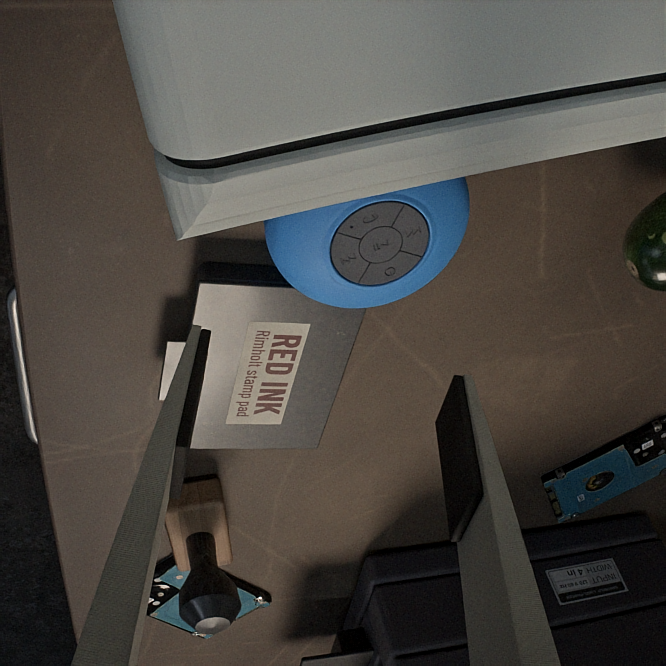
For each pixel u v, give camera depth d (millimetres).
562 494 569
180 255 368
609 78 113
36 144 315
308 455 483
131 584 104
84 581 523
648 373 508
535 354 469
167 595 542
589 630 534
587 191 396
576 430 530
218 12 95
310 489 506
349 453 490
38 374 395
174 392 138
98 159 326
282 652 651
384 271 328
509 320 445
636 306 462
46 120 309
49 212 337
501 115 114
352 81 105
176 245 364
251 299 371
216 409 413
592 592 558
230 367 396
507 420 505
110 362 400
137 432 438
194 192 112
